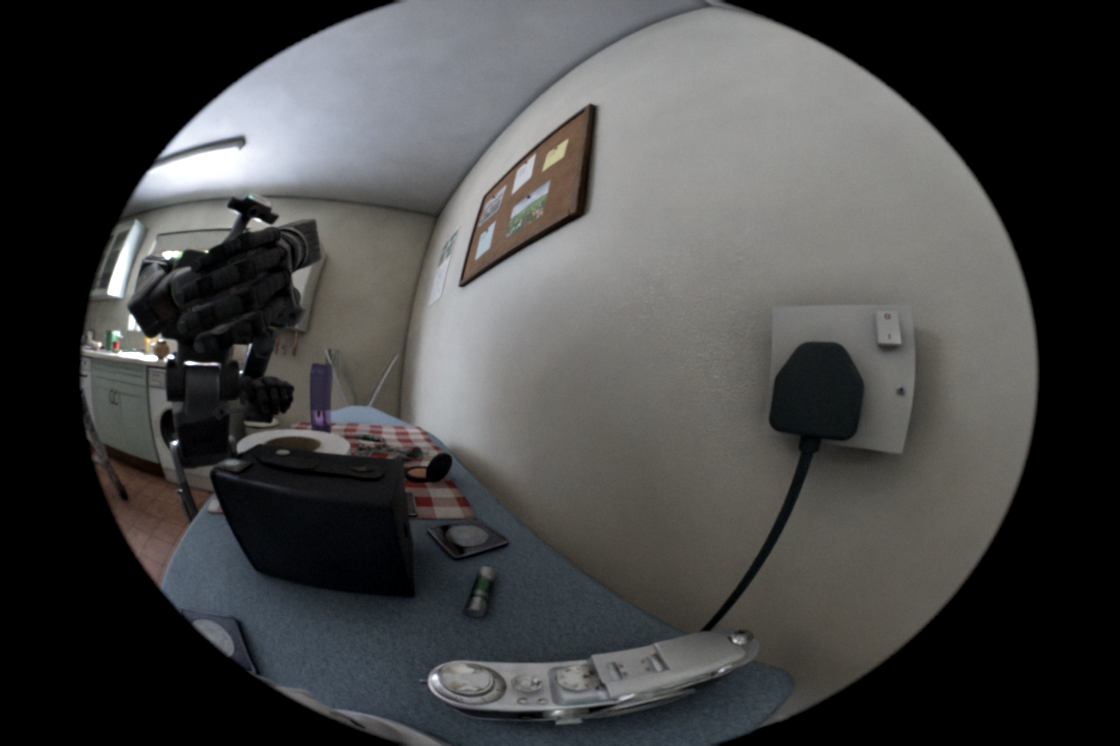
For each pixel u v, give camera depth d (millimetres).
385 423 618
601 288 318
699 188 209
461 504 288
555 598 147
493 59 403
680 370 230
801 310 124
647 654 54
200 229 700
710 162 193
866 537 81
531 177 507
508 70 488
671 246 241
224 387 396
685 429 220
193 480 608
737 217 183
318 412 340
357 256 1642
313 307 1515
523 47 337
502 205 621
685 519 202
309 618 61
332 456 162
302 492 102
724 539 169
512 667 50
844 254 117
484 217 728
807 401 103
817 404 99
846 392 87
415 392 1335
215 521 92
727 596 144
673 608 178
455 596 135
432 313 1167
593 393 314
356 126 687
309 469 126
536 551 213
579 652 89
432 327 1116
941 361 64
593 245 335
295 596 74
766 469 159
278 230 119
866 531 83
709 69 134
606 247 316
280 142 538
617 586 239
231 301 87
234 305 90
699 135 194
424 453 444
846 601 62
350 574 106
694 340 221
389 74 364
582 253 352
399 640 75
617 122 302
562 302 378
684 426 221
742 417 182
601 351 310
